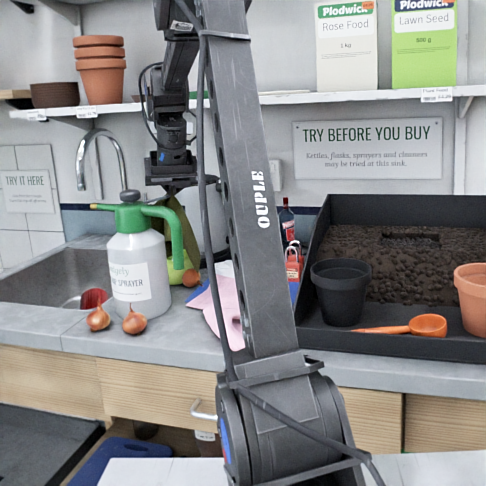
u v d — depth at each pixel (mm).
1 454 1659
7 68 1462
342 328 815
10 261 1627
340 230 1103
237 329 825
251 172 334
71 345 847
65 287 1376
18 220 1575
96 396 893
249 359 313
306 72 1217
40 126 1476
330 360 729
